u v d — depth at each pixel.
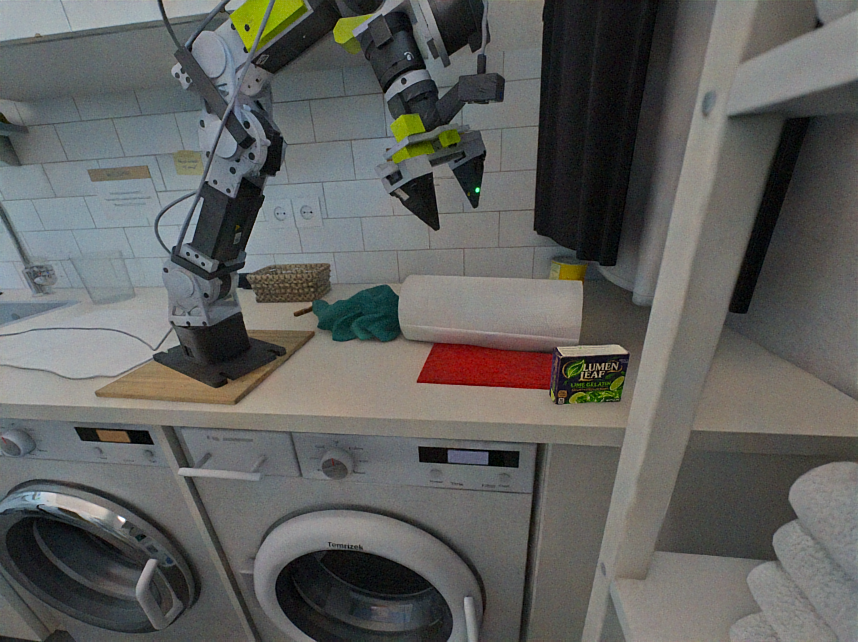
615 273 0.609
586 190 0.458
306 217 0.993
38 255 1.164
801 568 0.187
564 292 0.513
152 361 0.597
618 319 0.690
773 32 0.143
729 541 0.468
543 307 0.513
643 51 0.364
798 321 0.507
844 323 0.444
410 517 0.573
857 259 0.429
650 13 0.352
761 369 0.493
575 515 0.485
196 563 0.718
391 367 0.554
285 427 0.462
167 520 0.671
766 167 0.162
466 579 0.574
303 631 0.684
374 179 0.933
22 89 0.867
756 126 0.156
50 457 0.633
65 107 0.961
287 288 0.890
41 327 0.825
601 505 0.471
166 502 0.649
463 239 0.965
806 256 0.495
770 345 0.555
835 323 0.455
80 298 1.059
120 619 0.780
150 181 1.011
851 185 0.436
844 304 0.444
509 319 0.529
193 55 0.382
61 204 1.079
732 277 0.182
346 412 0.448
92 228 1.098
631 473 0.248
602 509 0.474
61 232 1.118
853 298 0.433
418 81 0.371
